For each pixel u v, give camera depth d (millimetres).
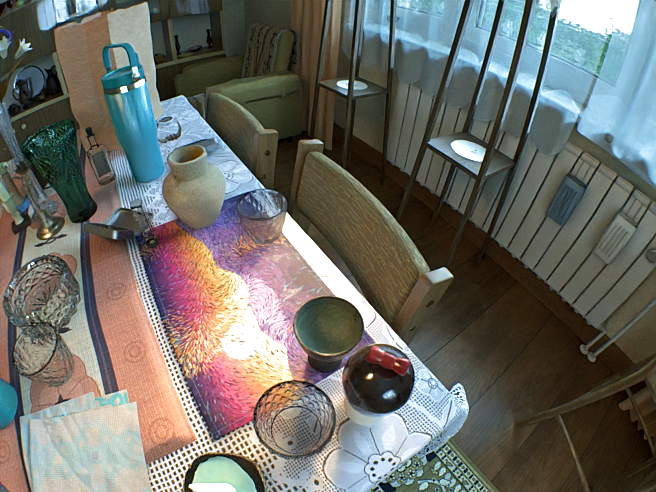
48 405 301
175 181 473
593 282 1047
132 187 626
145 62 721
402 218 1753
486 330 1276
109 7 1623
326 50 1773
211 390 353
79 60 548
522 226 1272
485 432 973
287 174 1991
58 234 515
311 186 731
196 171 471
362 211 607
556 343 1224
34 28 1346
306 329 362
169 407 331
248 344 400
